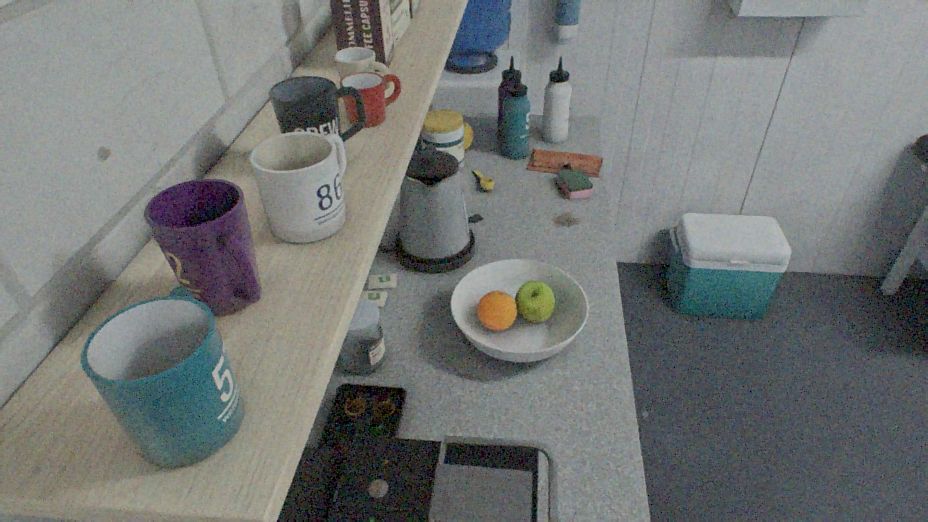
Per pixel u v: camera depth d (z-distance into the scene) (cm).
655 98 227.1
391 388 104.1
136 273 61.4
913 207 243.5
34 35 50.6
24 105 49.9
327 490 70.3
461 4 129.3
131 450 45.4
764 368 226.6
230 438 45.4
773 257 226.3
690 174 244.8
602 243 137.9
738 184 245.5
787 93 220.6
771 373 224.8
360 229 66.6
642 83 224.0
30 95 50.4
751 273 231.9
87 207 57.3
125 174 62.3
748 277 233.3
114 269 61.4
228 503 41.9
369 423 97.2
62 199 54.3
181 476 43.6
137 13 63.0
